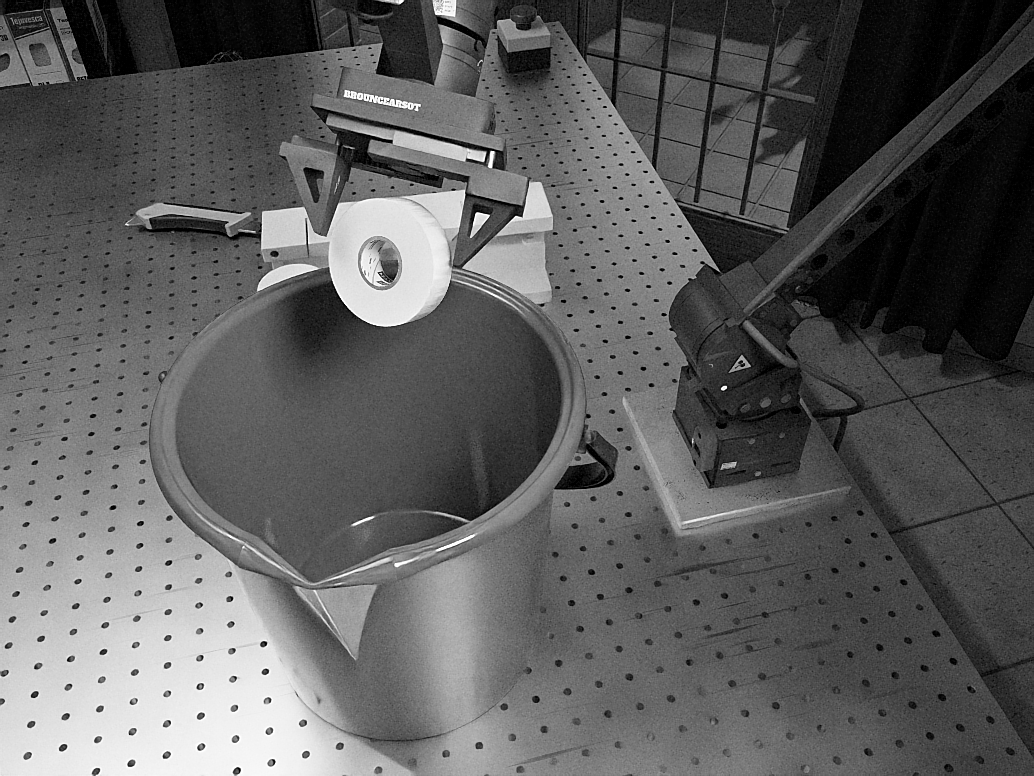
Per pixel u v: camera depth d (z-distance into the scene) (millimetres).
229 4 2360
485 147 510
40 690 752
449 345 726
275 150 1312
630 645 772
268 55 2432
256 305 667
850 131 1846
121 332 1050
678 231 1167
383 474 829
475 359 723
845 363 2127
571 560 830
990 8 1631
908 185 742
